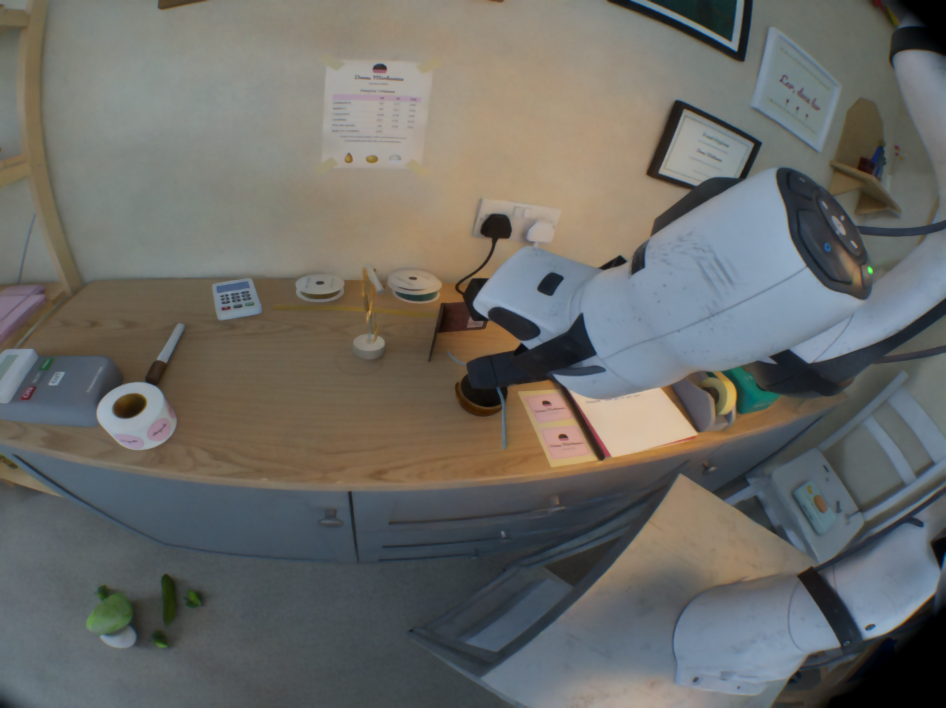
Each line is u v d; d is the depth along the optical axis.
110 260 0.573
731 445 0.436
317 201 0.559
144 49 0.308
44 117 0.334
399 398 0.422
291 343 0.487
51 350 0.398
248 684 0.409
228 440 0.338
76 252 0.544
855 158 0.447
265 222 0.574
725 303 0.105
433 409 0.412
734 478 0.725
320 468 0.327
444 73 0.420
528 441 0.380
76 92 0.324
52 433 0.285
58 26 0.207
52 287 0.544
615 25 0.341
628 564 0.279
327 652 0.552
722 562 0.258
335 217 0.583
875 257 0.594
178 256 0.594
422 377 0.456
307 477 0.316
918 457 0.346
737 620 0.141
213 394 0.389
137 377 0.390
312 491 0.335
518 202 0.587
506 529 0.575
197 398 0.380
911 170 0.343
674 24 0.310
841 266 0.069
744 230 0.092
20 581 0.418
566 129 0.493
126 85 0.347
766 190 0.084
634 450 0.355
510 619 0.526
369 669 0.517
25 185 0.413
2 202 0.417
